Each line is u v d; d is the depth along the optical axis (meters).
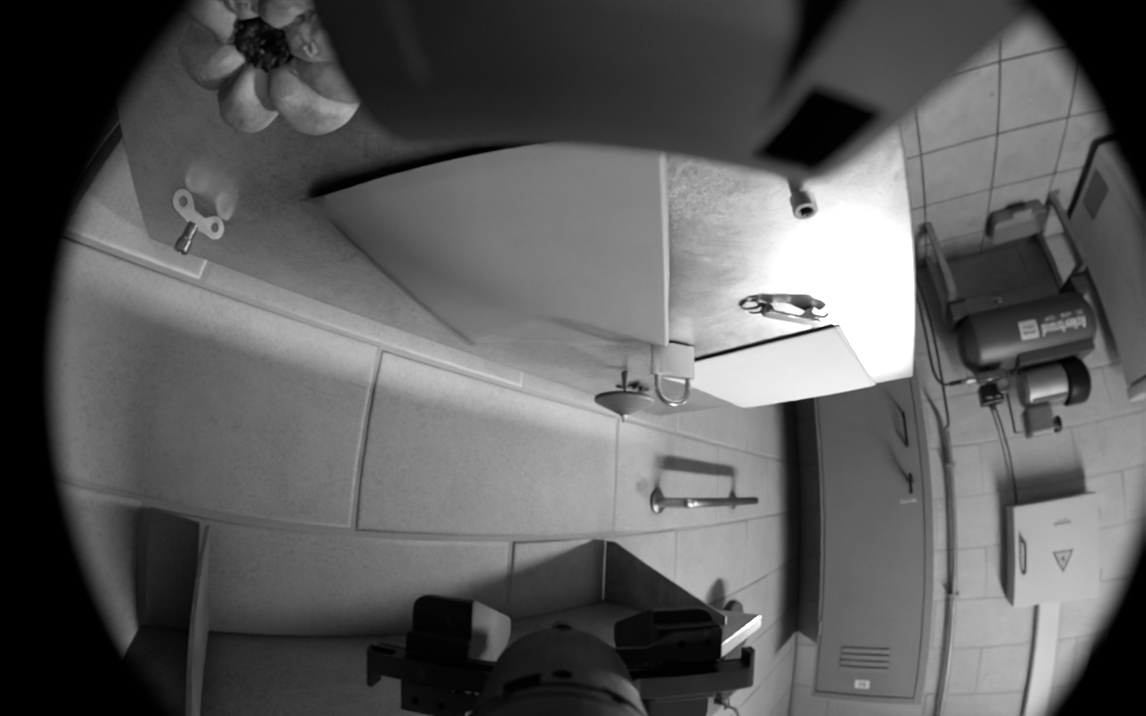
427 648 0.137
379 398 0.412
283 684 0.186
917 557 0.960
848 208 0.211
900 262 0.254
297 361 0.343
